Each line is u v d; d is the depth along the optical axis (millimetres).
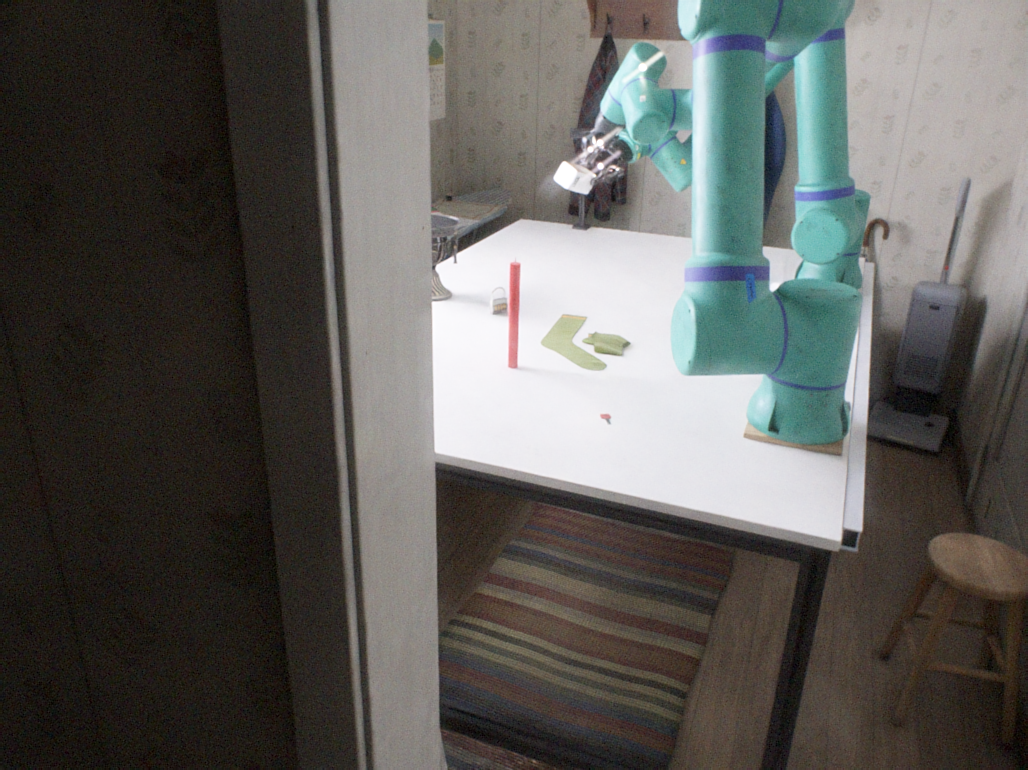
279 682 699
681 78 3678
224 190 536
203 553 673
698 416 1765
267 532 638
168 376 615
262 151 501
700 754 2062
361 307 552
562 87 3876
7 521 753
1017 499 2580
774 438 1654
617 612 2537
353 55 495
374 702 674
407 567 691
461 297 2463
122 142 551
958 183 3446
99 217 582
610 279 2663
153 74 523
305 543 609
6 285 641
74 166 573
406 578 693
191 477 646
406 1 542
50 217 599
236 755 759
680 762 2038
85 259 602
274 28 468
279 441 582
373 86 521
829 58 2218
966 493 3176
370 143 529
